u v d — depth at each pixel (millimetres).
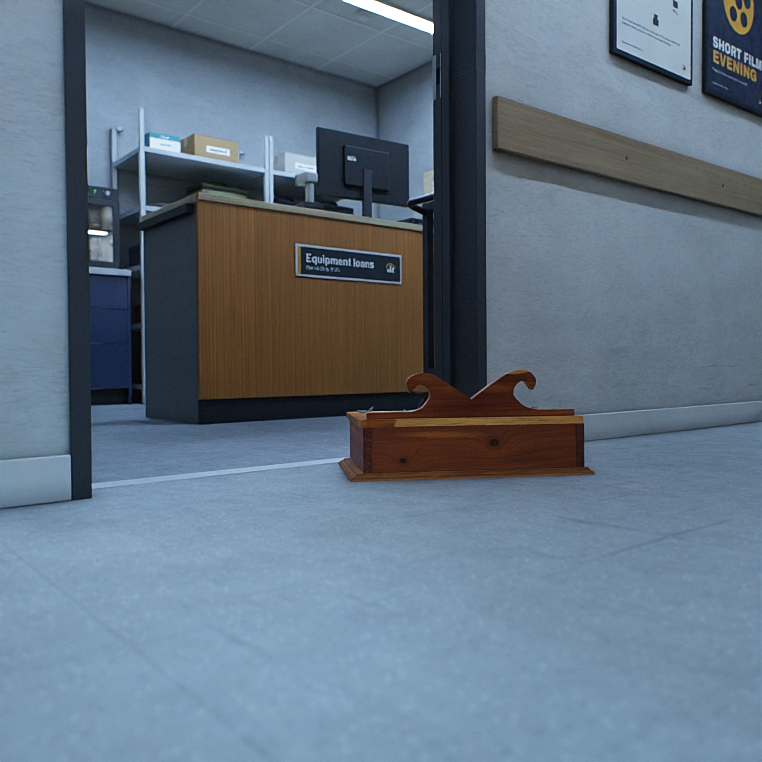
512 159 2025
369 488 1406
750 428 2622
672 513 1156
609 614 694
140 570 855
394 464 1497
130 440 2351
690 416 2588
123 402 4586
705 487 1394
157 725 487
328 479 1520
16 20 1254
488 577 816
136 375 5081
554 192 2138
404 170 3751
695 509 1187
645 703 514
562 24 2154
